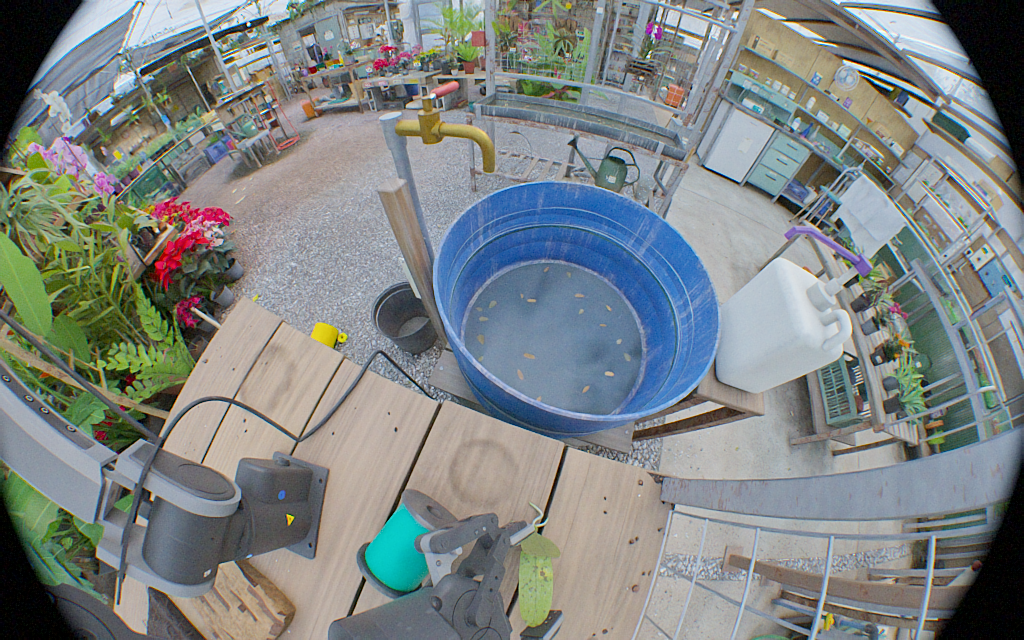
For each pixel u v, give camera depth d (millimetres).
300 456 220
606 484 221
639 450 982
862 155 1257
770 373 334
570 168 1801
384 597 159
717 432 998
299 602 140
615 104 3594
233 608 104
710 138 2282
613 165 1433
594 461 233
